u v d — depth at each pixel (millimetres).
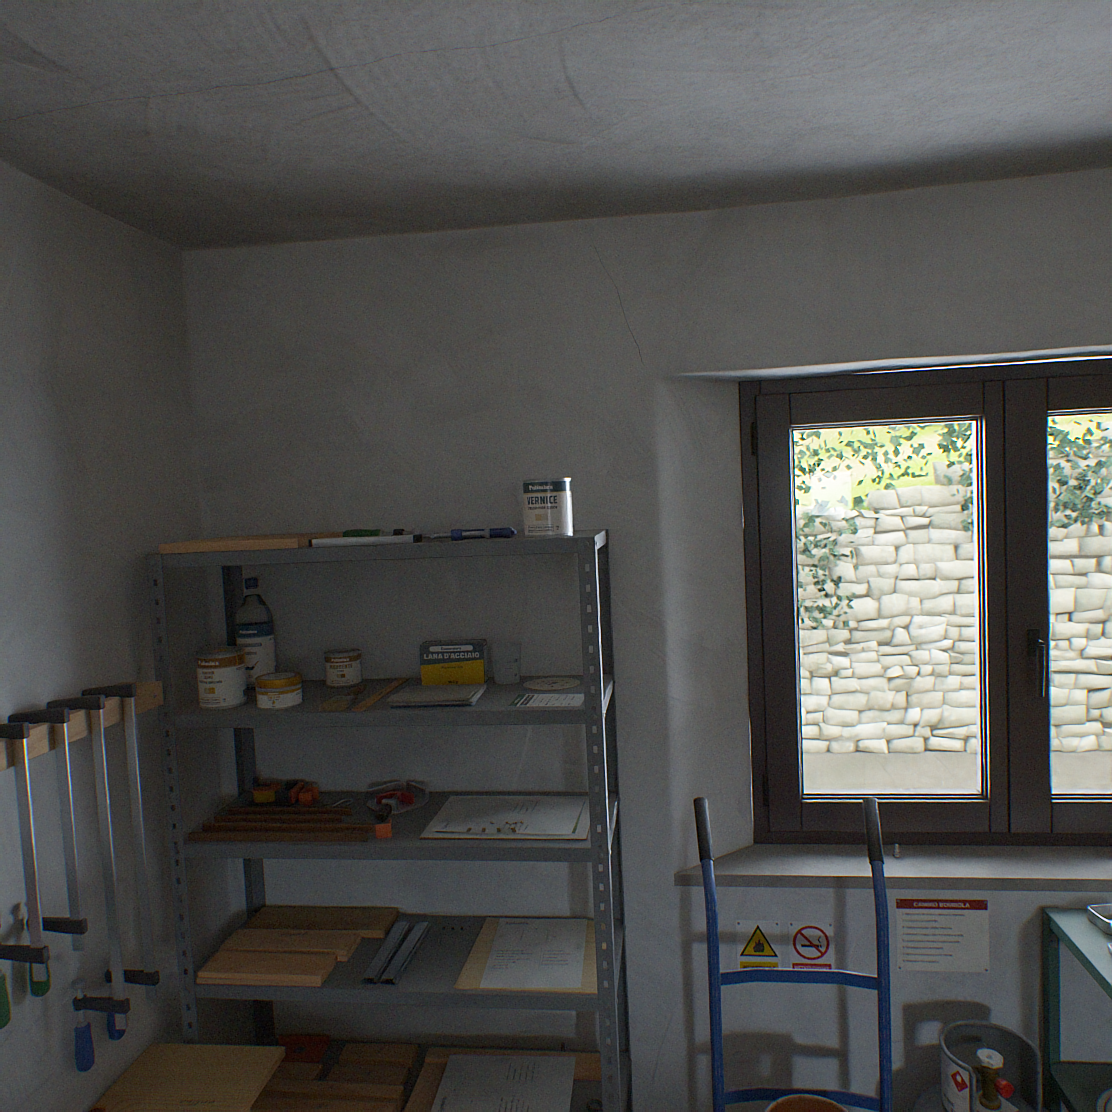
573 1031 2162
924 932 2028
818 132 1569
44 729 1494
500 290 2049
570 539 1733
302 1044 2224
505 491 2084
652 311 2012
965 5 1148
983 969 2016
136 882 1878
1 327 1559
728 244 1979
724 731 2186
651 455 2035
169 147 1545
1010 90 1415
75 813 1697
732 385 2169
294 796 2109
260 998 1895
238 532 2184
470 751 2145
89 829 1736
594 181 1783
